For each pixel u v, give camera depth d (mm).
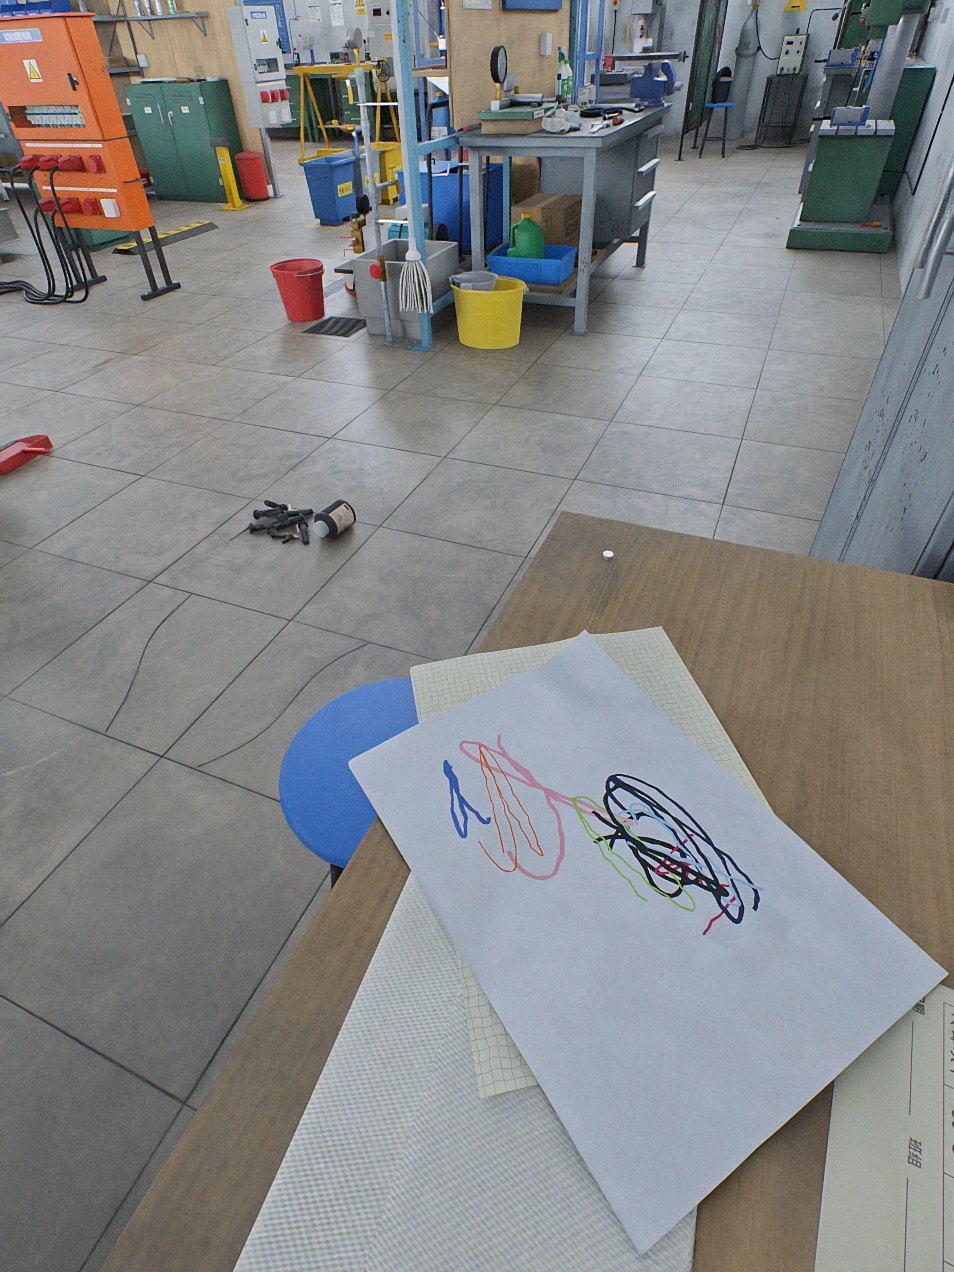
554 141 2918
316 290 3673
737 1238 273
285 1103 313
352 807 811
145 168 7165
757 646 529
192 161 6476
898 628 538
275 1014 342
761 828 408
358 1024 337
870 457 1060
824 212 4484
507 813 422
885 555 793
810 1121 301
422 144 2865
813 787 431
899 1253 267
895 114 4905
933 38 5518
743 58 8102
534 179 4370
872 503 949
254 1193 289
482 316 3215
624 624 554
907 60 4834
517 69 3452
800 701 485
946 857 392
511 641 544
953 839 400
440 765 452
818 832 407
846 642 528
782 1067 312
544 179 3841
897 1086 309
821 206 4470
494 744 462
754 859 392
